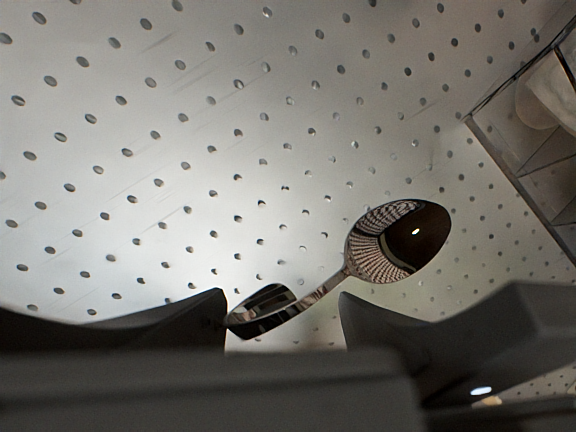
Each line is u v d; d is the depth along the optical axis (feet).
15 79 0.607
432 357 0.209
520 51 0.869
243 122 0.743
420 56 0.800
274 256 0.885
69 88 0.634
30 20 0.583
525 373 0.186
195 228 0.799
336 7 0.711
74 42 0.611
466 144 0.926
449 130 0.895
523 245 1.135
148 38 0.640
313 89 0.759
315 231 0.893
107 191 0.716
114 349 0.167
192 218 0.788
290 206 0.847
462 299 1.147
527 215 1.090
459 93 0.864
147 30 0.635
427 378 0.221
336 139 0.817
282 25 0.695
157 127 0.699
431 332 0.205
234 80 0.708
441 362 0.198
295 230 0.875
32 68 0.608
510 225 1.088
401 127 0.853
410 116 0.849
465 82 0.858
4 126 0.627
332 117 0.795
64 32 0.602
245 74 0.709
